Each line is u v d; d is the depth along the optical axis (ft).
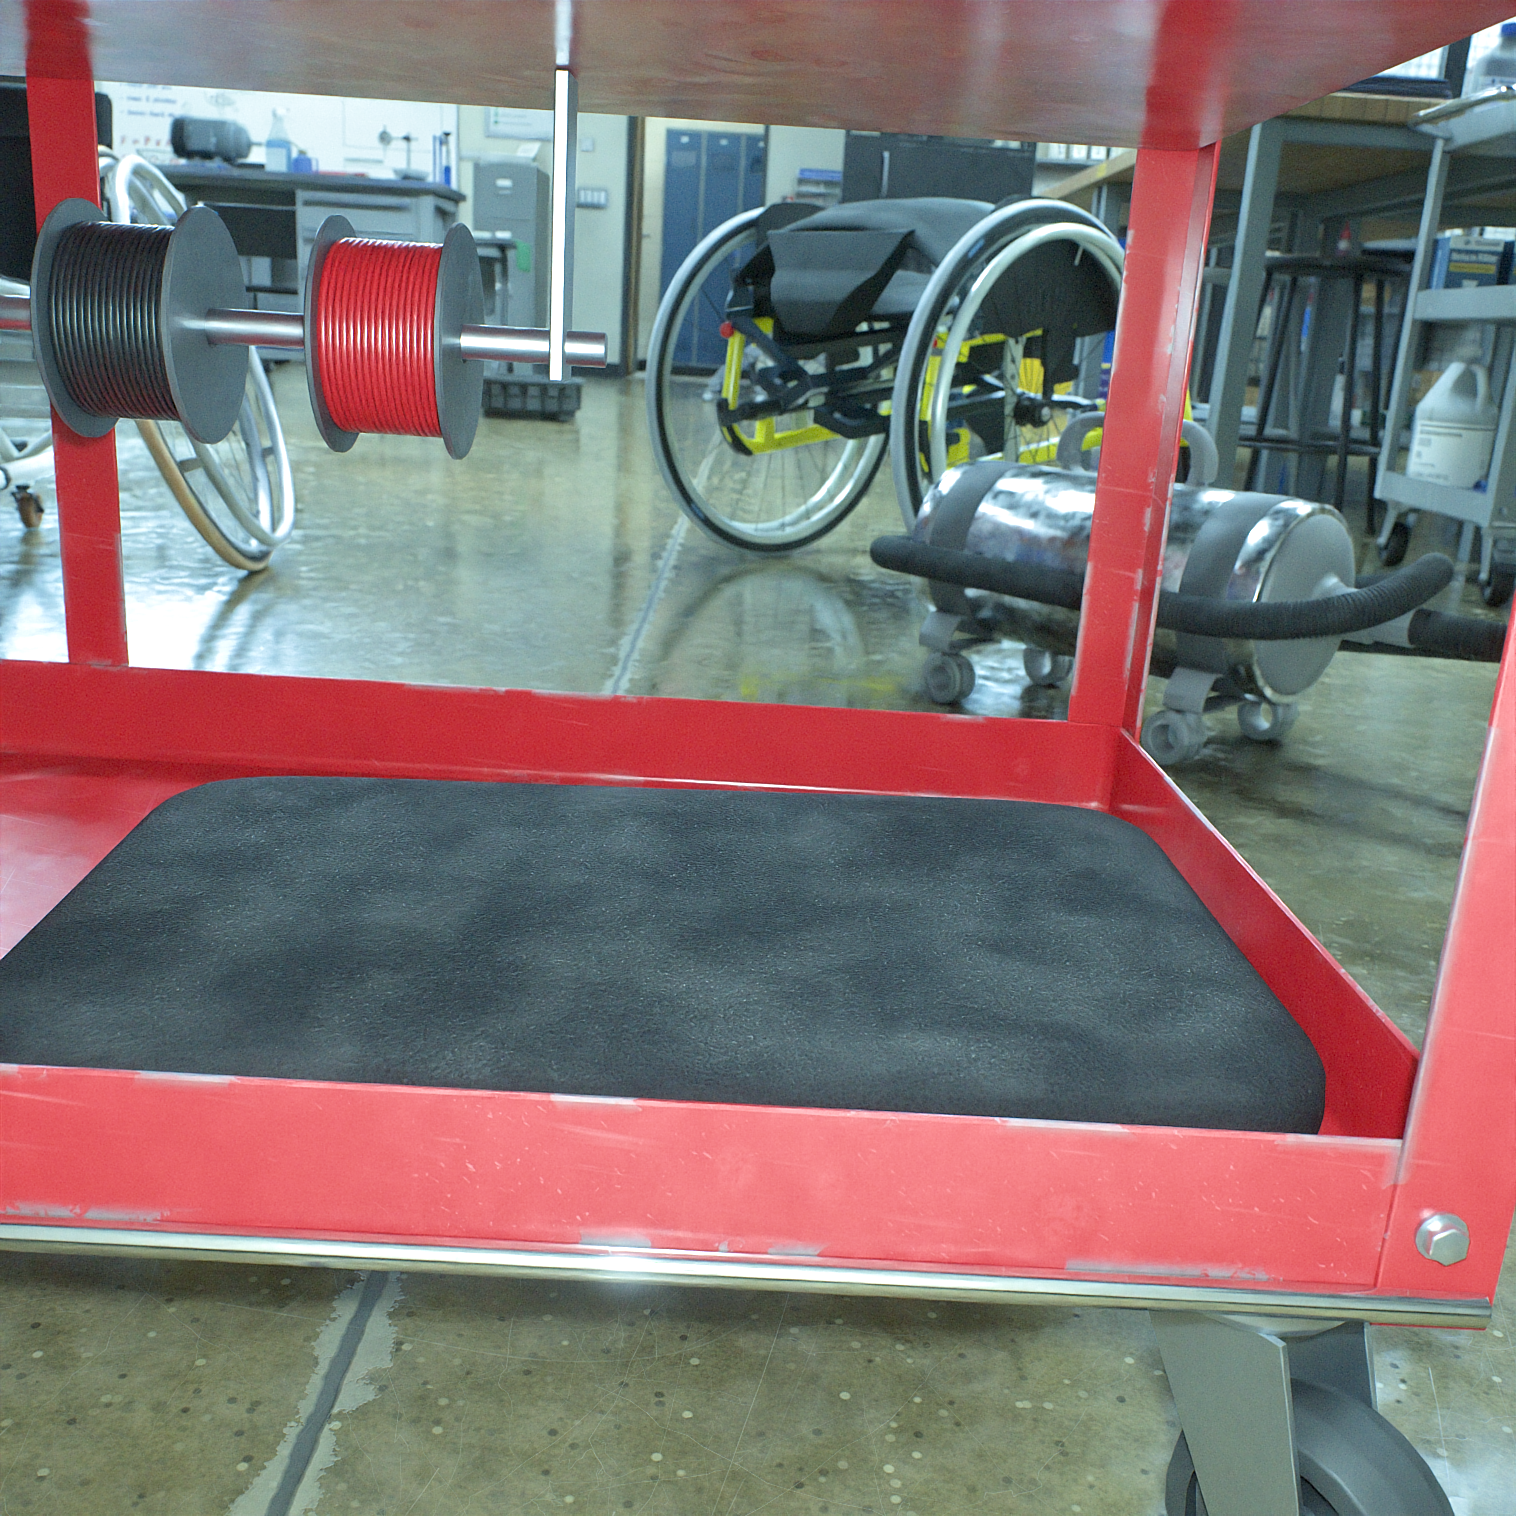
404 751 2.731
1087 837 2.158
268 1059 1.471
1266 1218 1.329
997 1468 1.766
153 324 2.009
